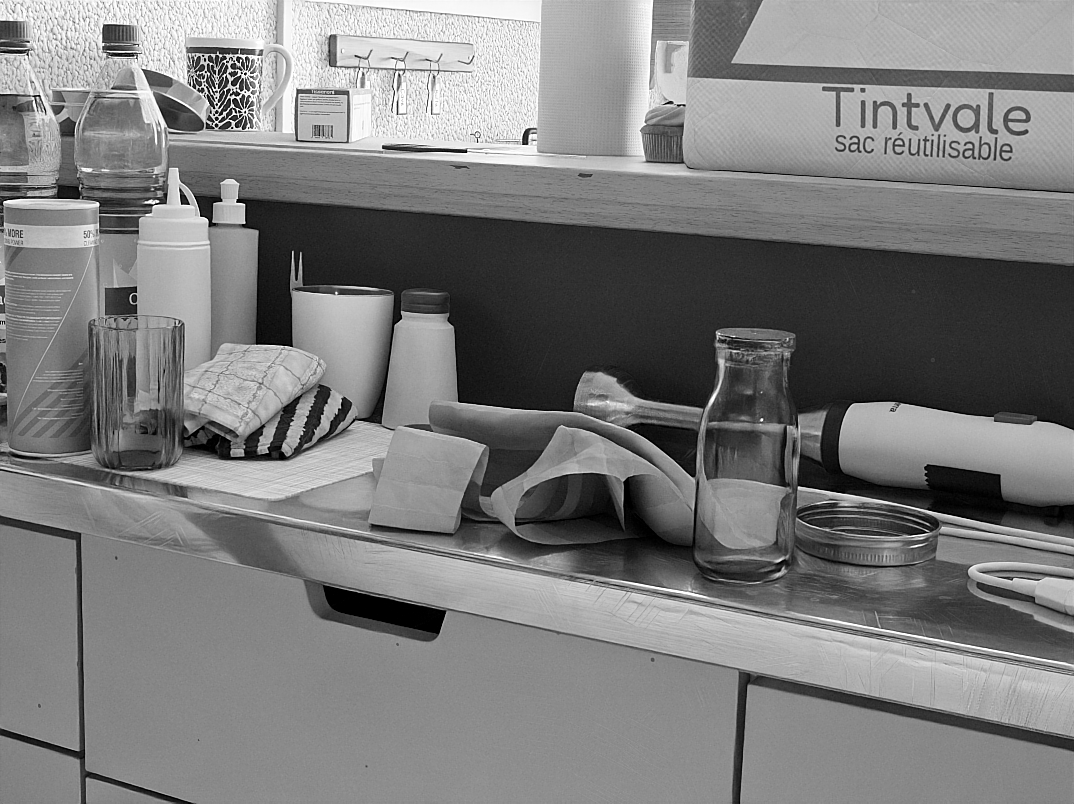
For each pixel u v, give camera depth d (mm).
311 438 1279
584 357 1395
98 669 1215
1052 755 886
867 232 1249
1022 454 1156
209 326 1419
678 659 986
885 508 1106
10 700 1265
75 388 1230
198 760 1180
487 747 1060
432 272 1456
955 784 914
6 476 1209
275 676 1136
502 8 2453
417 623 1413
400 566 1051
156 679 1189
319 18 2106
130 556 1185
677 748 994
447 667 1066
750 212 1292
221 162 1531
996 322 1227
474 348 1446
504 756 1055
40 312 1211
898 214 1236
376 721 1099
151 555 1175
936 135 1300
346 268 1498
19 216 1203
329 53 2131
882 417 1208
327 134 1614
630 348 1374
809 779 956
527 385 1425
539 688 1035
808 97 1341
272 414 1276
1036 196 1199
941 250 1224
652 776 1005
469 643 1056
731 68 1371
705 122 1391
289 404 1307
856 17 1305
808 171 1358
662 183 1324
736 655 948
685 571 1005
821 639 922
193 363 1404
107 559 1196
